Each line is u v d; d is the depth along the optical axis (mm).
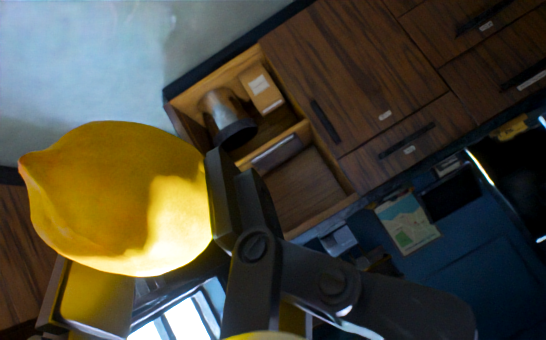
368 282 73
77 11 968
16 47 966
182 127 1437
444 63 1254
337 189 1775
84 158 88
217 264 2897
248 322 70
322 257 78
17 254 1239
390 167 1239
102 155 89
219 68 1443
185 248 105
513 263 2940
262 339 53
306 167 1821
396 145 1212
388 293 68
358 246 3105
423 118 1241
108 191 87
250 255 82
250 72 1529
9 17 880
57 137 1437
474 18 1223
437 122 1230
